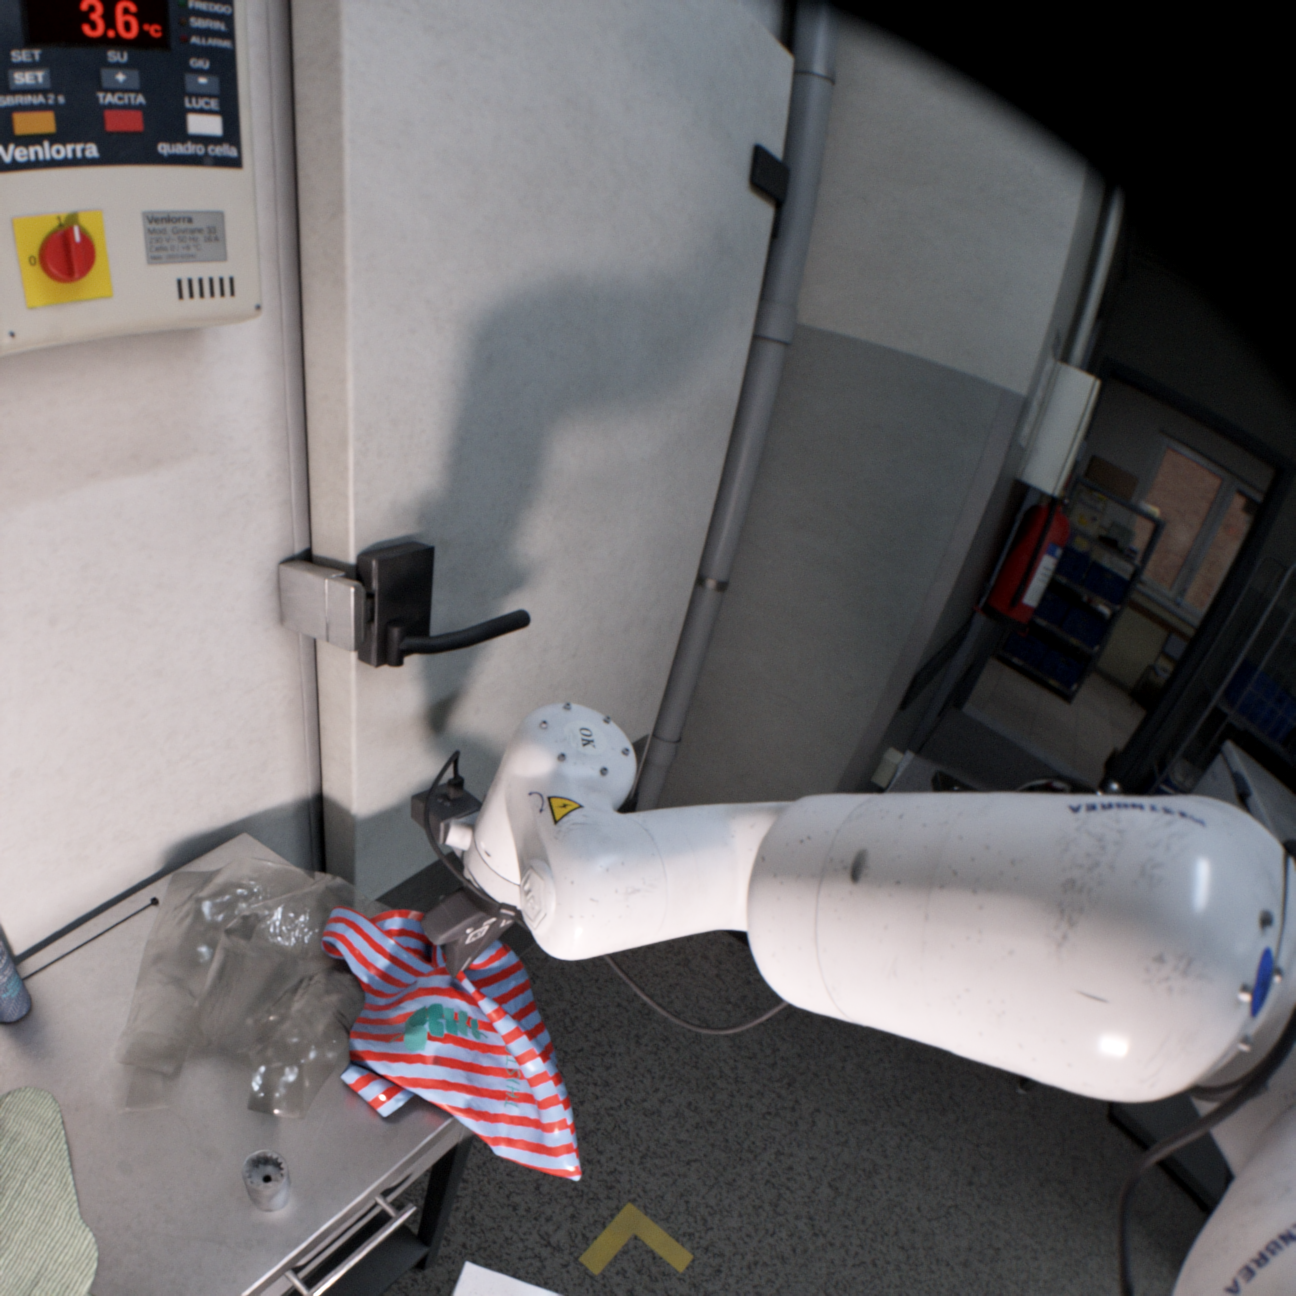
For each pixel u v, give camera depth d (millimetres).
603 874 326
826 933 196
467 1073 678
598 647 1098
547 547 840
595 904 329
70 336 340
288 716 870
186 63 198
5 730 621
